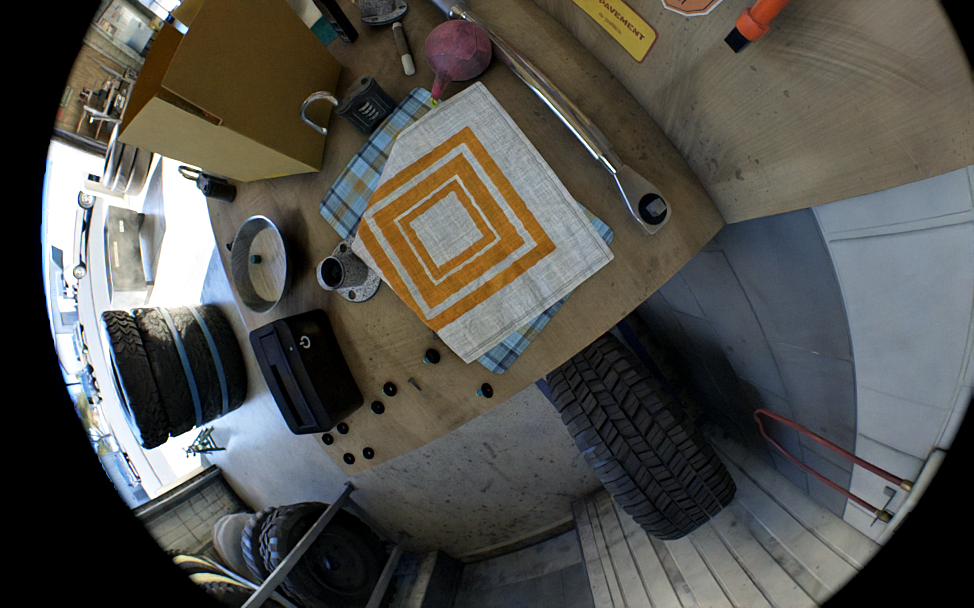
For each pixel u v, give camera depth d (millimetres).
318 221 302
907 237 89
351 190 303
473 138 306
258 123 191
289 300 293
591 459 475
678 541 541
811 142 140
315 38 247
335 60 301
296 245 300
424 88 316
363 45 324
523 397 1142
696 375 906
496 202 300
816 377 272
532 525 1065
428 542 1040
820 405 270
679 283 625
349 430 279
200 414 671
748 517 446
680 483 388
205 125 135
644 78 274
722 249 402
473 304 286
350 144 310
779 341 353
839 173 126
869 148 91
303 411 213
